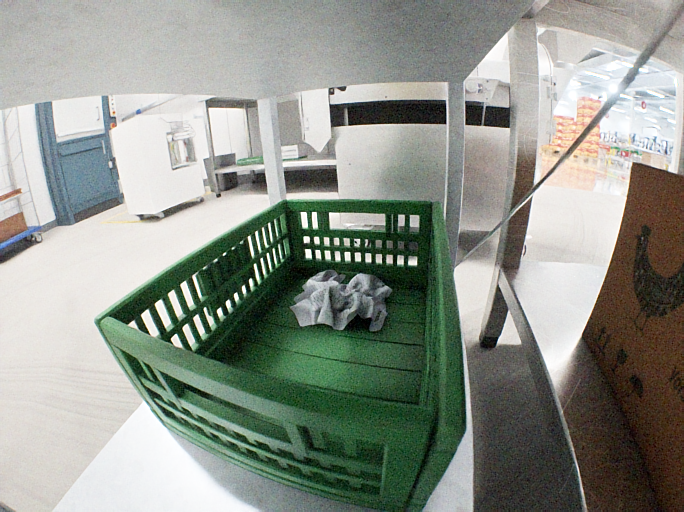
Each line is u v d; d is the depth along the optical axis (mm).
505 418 367
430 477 123
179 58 183
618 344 187
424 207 441
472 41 197
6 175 1518
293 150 2074
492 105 735
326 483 171
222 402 281
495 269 473
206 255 316
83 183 2255
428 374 250
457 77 365
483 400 410
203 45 170
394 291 489
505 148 729
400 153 834
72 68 112
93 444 297
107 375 461
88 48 99
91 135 2233
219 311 711
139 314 220
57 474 212
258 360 348
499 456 308
